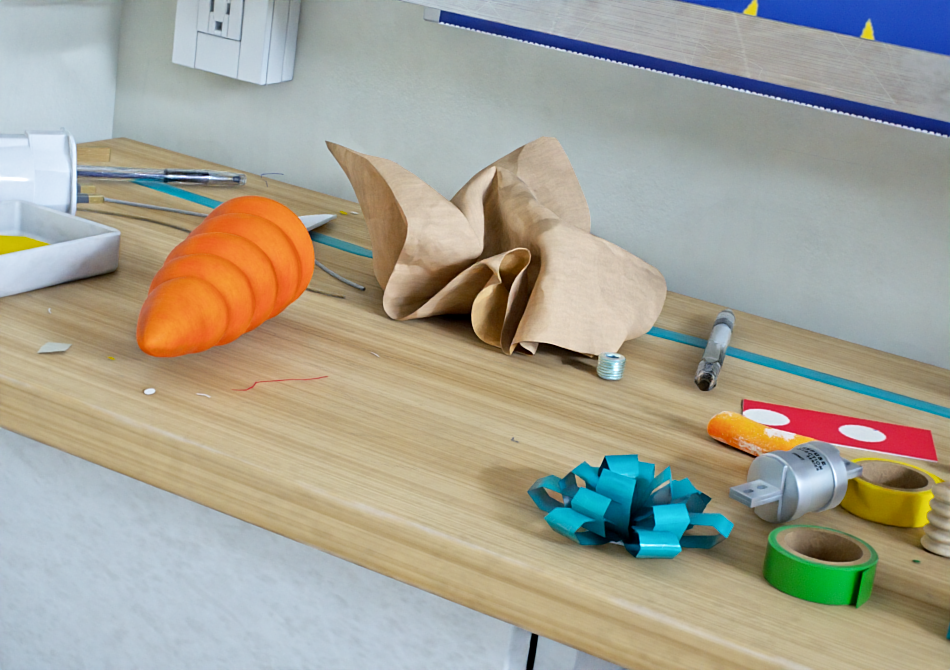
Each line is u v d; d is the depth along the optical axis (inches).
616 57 39.29
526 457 33.98
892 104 35.10
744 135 44.57
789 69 35.99
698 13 36.71
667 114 45.46
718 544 31.38
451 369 38.01
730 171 44.90
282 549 32.85
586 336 39.25
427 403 35.96
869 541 32.36
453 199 43.11
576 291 39.18
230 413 34.13
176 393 34.72
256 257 36.99
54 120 52.17
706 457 35.17
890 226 43.18
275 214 38.51
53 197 42.93
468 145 48.37
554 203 42.83
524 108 47.38
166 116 53.11
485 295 39.59
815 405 38.85
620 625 28.92
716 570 30.38
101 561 35.05
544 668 31.43
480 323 39.86
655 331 42.24
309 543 31.67
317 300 41.19
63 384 34.41
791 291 44.65
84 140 53.34
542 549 30.27
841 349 42.84
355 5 49.35
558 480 31.65
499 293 39.88
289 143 51.16
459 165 48.61
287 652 33.20
